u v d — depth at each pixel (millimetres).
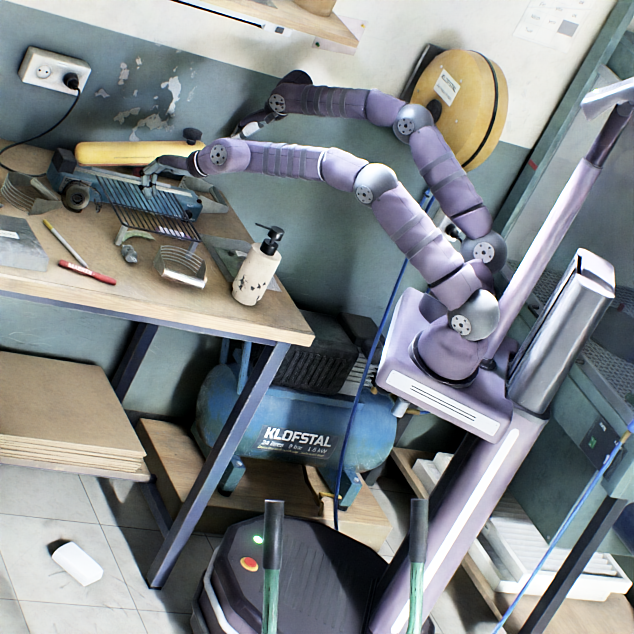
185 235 4194
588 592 5153
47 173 4248
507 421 3924
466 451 4173
